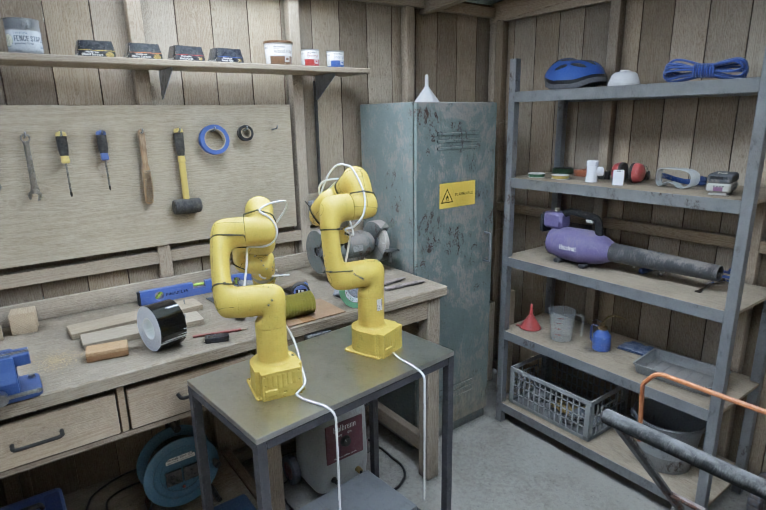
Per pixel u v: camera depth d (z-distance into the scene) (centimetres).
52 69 179.5
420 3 256.4
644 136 238.6
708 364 217.2
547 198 285.6
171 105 197.3
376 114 237.8
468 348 265.1
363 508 174.4
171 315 156.7
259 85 221.7
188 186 206.7
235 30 211.6
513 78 236.2
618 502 220.2
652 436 94.2
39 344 165.4
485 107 239.4
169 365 152.9
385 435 269.6
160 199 201.5
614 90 200.2
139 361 152.4
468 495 225.9
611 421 100.1
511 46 287.9
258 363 139.2
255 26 215.9
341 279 151.7
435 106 222.1
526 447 257.7
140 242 200.3
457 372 263.7
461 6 271.8
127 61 169.4
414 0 254.0
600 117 253.8
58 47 178.3
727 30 206.1
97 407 145.7
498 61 290.7
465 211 244.8
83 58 162.3
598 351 240.6
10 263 177.2
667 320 244.1
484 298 264.9
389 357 158.9
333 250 150.4
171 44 198.8
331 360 157.6
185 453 186.8
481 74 295.1
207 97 210.2
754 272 208.4
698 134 220.5
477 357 270.6
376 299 158.3
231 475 210.0
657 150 235.0
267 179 225.6
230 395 138.7
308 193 240.2
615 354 237.6
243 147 216.7
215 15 206.0
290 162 230.4
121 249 196.8
